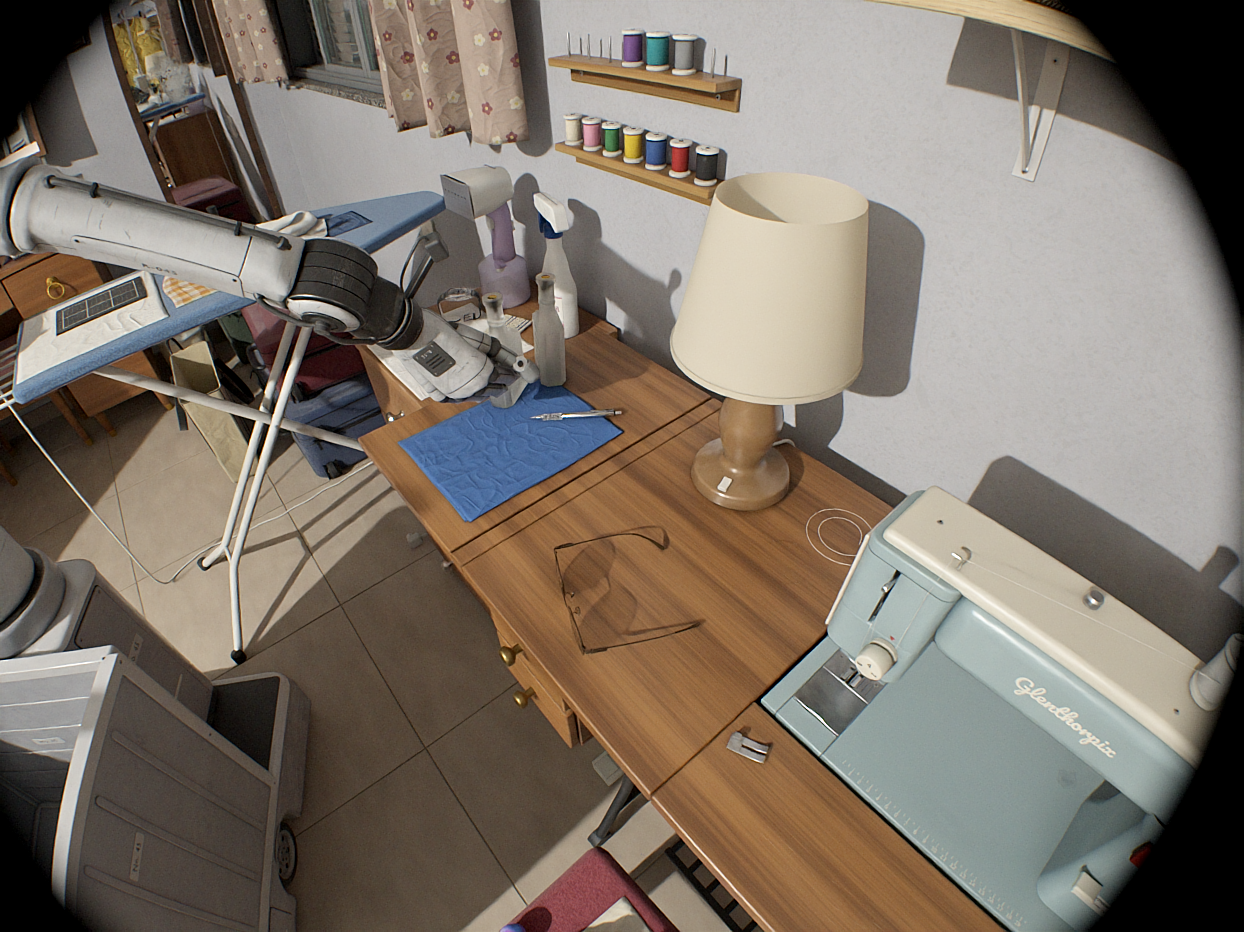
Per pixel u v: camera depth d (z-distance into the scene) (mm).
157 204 467
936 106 522
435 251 587
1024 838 438
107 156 1928
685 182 770
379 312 599
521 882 1076
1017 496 652
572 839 1130
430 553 1666
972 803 465
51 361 899
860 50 549
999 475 659
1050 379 562
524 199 1176
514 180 1170
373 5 922
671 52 730
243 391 1957
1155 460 506
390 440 851
